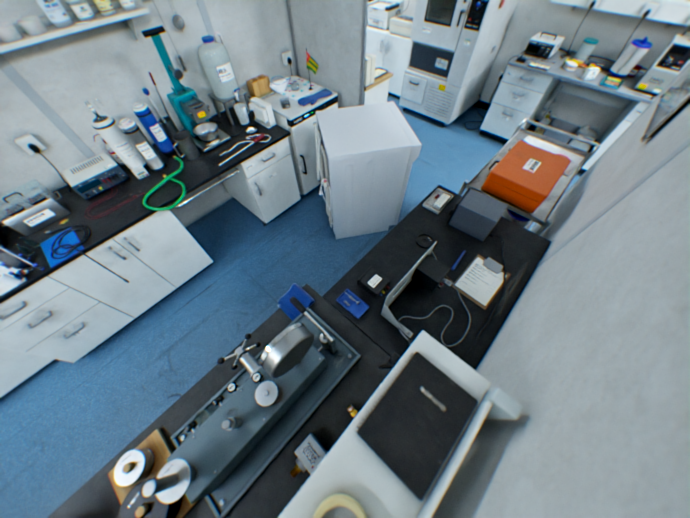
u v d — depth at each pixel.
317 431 0.834
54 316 1.449
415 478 0.434
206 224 2.488
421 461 0.447
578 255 0.797
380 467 0.453
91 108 1.384
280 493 0.751
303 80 2.260
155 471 0.771
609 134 2.396
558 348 0.535
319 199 2.636
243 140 1.858
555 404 0.425
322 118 1.854
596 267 0.632
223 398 0.803
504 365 0.726
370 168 1.740
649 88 2.066
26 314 1.343
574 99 2.858
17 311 1.271
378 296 1.093
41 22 1.161
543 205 1.360
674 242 0.433
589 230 0.862
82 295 1.500
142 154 1.568
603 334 0.438
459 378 0.529
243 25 1.861
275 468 0.783
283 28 2.080
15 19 1.164
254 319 1.941
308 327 1.013
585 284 0.623
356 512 0.403
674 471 0.223
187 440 0.705
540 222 1.284
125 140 1.545
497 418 0.510
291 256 2.252
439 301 1.073
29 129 1.391
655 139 0.882
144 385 1.704
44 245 1.364
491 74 3.239
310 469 0.746
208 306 2.009
